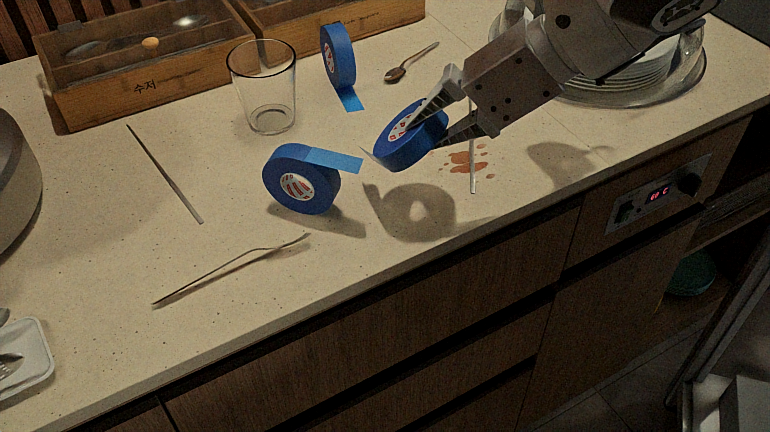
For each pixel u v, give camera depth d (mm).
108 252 749
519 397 1318
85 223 780
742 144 1422
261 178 829
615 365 1516
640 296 1296
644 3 454
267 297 704
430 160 849
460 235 762
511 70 604
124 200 805
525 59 595
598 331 1303
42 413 616
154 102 923
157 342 667
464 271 874
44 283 720
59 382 637
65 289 714
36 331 665
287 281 718
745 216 1392
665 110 913
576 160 846
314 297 703
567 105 923
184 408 749
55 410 618
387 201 799
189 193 812
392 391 1000
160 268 732
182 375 684
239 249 750
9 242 735
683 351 1656
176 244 756
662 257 1218
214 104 934
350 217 782
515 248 904
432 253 757
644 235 1126
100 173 839
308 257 741
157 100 924
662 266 1249
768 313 1731
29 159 774
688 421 1384
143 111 925
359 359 883
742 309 1238
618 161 844
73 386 634
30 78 982
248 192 812
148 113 921
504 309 1050
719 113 908
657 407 1554
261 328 682
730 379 1449
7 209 722
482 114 663
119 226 776
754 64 986
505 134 882
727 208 1347
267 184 769
